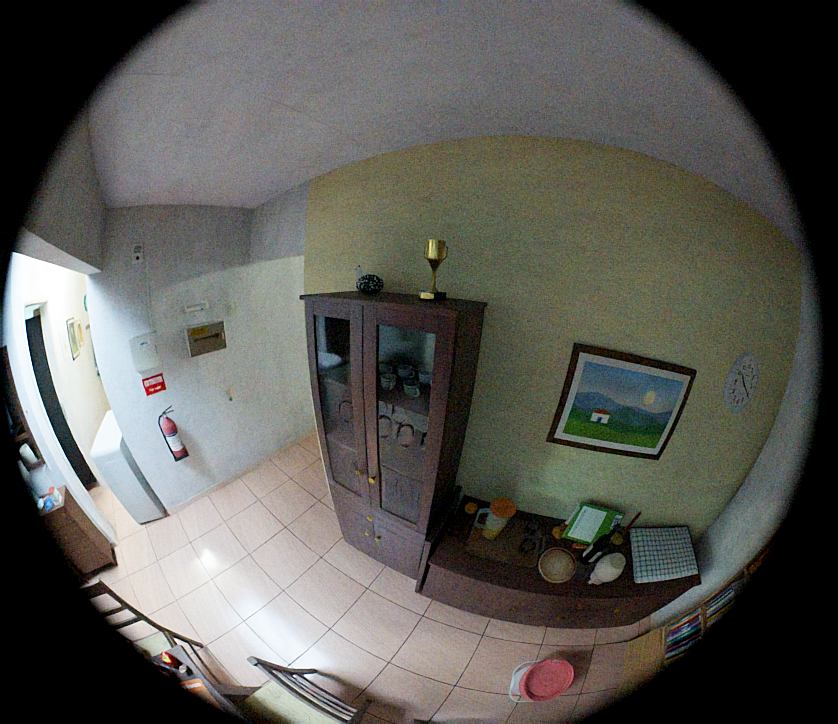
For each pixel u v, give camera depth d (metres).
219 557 0.905
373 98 0.504
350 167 1.041
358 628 0.721
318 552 1.275
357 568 1.201
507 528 0.901
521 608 0.605
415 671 0.425
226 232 1.430
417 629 0.750
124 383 0.814
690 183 0.319
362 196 1.050
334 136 0.739
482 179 0.778
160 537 0.727
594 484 0.793
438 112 0.586
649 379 0.608
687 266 0.448
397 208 0.980
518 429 0.942
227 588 0.688
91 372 1.146
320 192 1.174
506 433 0.973
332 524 1.569
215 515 1.266
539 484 0.935
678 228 0.430
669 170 0.363
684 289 0.478
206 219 1.230
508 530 0.888
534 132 0.596
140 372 0.950
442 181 0.854
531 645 0.495
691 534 0.405
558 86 0.308
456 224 0.879
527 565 0.662
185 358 1.318
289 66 0.273
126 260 0.716
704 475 0.432
